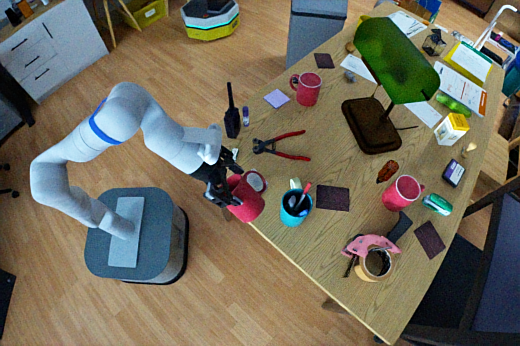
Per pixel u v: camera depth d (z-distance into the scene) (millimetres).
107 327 1179
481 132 842
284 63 2088
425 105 903
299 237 685
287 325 1194
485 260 689
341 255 657
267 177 772
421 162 784
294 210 710
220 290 1287
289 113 886
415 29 1163
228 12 2074
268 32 2317
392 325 561
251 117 881
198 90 1960
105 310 1223
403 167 777
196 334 1178
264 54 2151
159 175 1616
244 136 844
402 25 1153
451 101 871
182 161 466
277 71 2040
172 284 1302
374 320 571
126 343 1143
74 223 1465
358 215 708
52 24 1648
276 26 2368
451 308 1004
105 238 1125
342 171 776
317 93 850
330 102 908
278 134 845
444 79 970
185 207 1511
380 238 613
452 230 669
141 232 1140
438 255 638
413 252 648
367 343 1124
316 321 1197
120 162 1671
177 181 1593
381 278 573
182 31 2381
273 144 812
